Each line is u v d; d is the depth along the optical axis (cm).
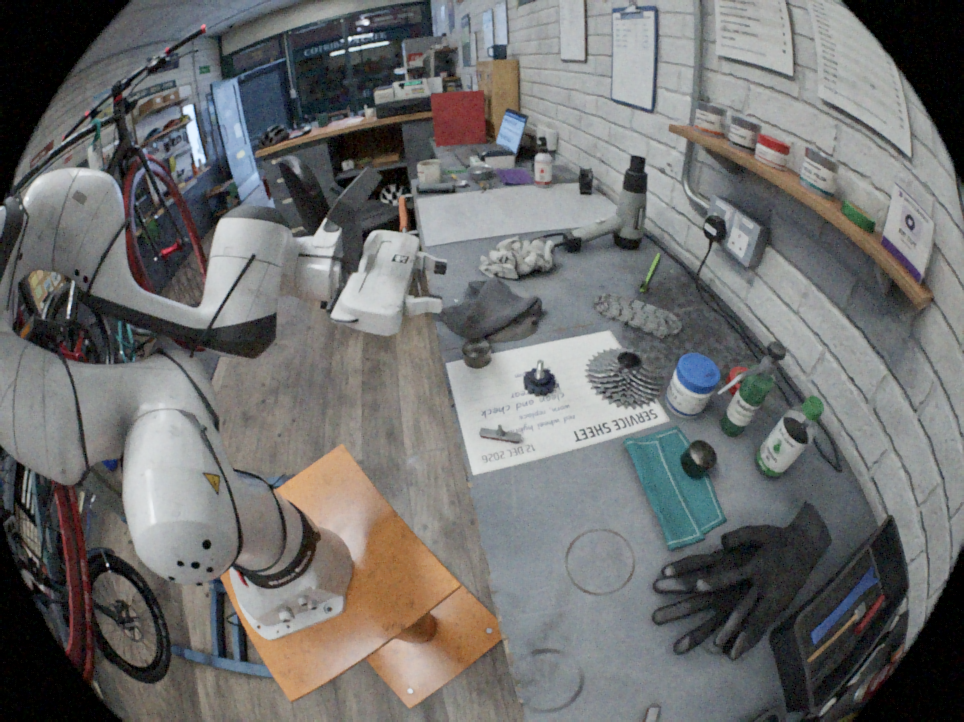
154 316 27.7
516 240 79.6
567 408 54.8
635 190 76.6
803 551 30.7
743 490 42.6
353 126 196.7
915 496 23.3
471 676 95.9
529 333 66.2
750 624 26.6
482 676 95.9
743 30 35.1
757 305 62.8
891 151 19.1
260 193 480.5
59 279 131.8
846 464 41.4
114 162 46.9
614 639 32.1
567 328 67.4
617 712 25.7
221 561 21.1
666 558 38.0
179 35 189.0
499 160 140.5
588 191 112.2
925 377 23.6
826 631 23.3
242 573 37.7
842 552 31.6
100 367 19.9
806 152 33.2
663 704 25.2
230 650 92.7
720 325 66.6
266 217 35.5
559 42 107.3
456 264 84.7
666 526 39.6
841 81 21.2
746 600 28.2
